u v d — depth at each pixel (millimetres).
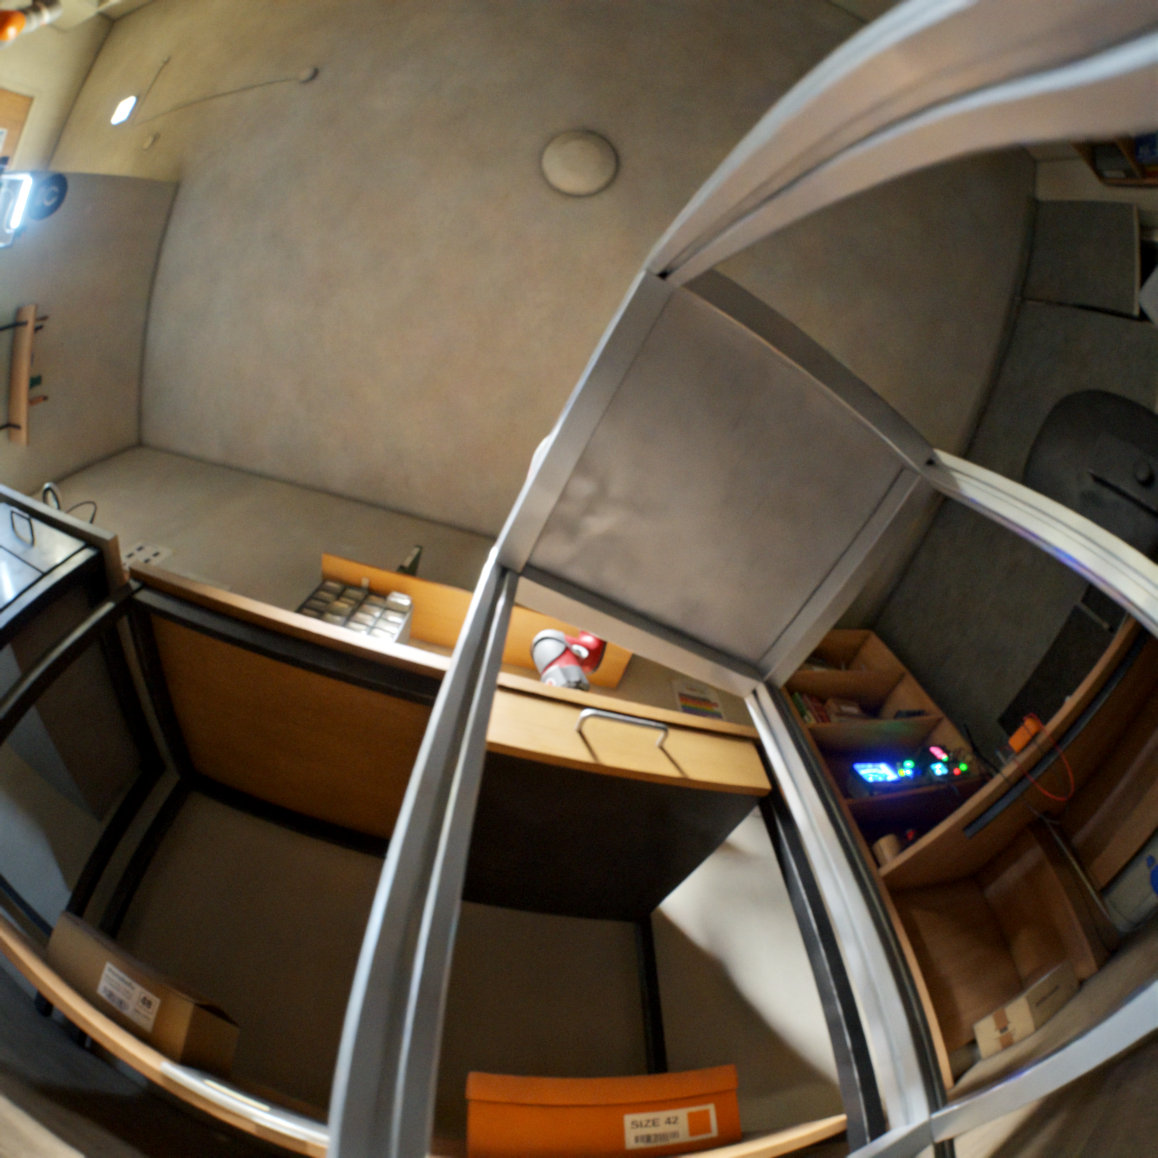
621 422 497
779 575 593
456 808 254
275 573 1536
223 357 1855
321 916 680
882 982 260
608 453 514
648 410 491
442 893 205
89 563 462
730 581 596
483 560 2161
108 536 489
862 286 1774
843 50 59
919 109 56
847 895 350
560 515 549
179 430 2013
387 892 191
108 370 1527
